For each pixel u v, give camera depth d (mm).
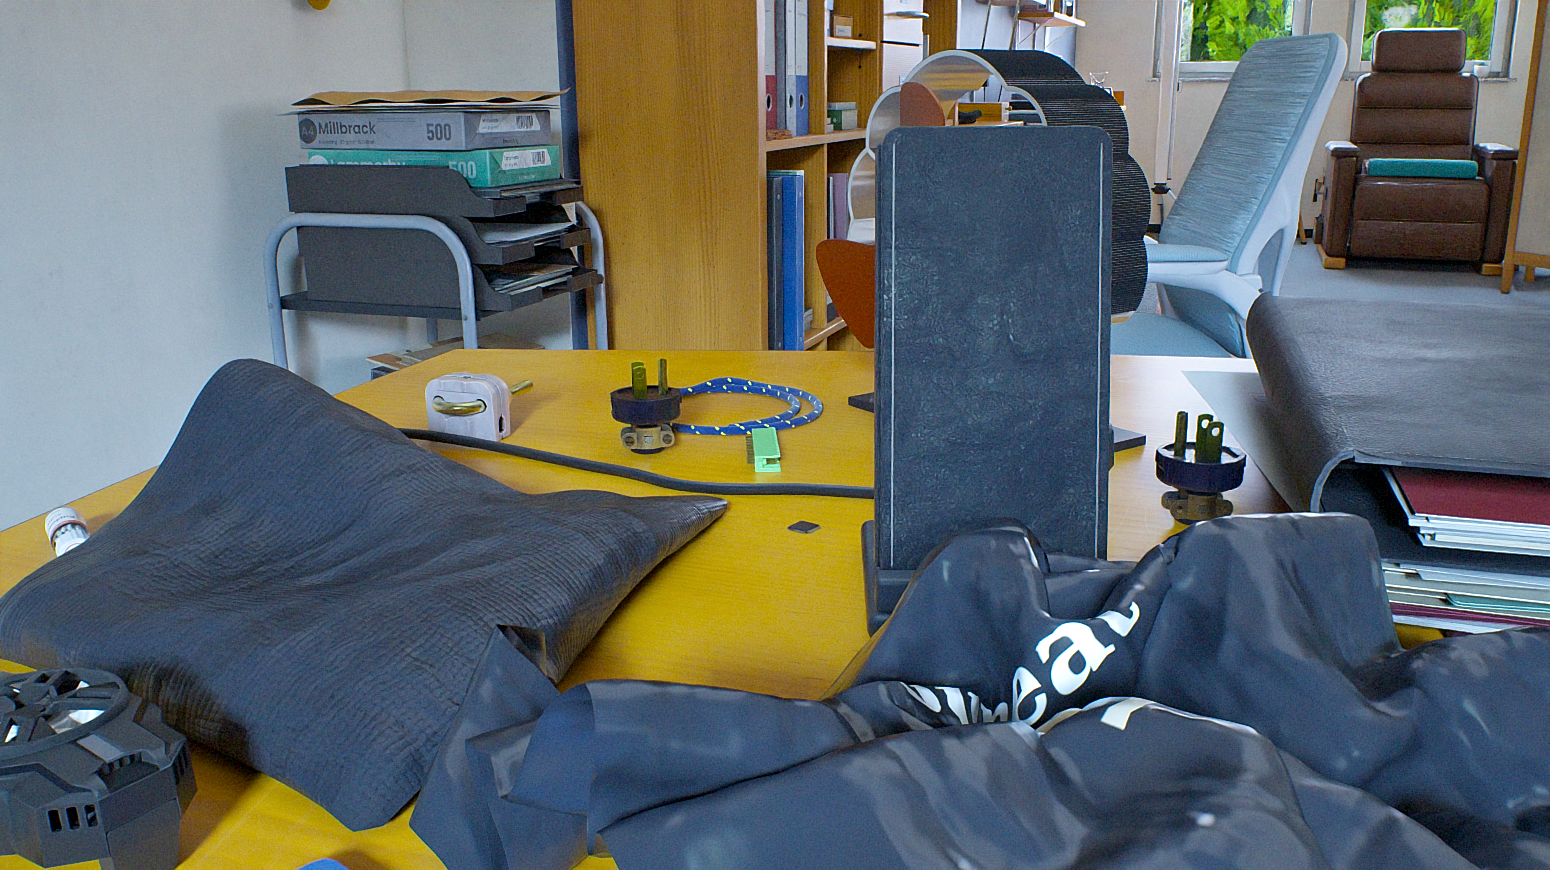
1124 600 315
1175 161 7892
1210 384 658
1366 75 6812
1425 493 408
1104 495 421
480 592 377
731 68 2036
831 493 566
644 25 2068
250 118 1876
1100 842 227
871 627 411
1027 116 4771
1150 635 334
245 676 346
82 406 1642
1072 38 7757
